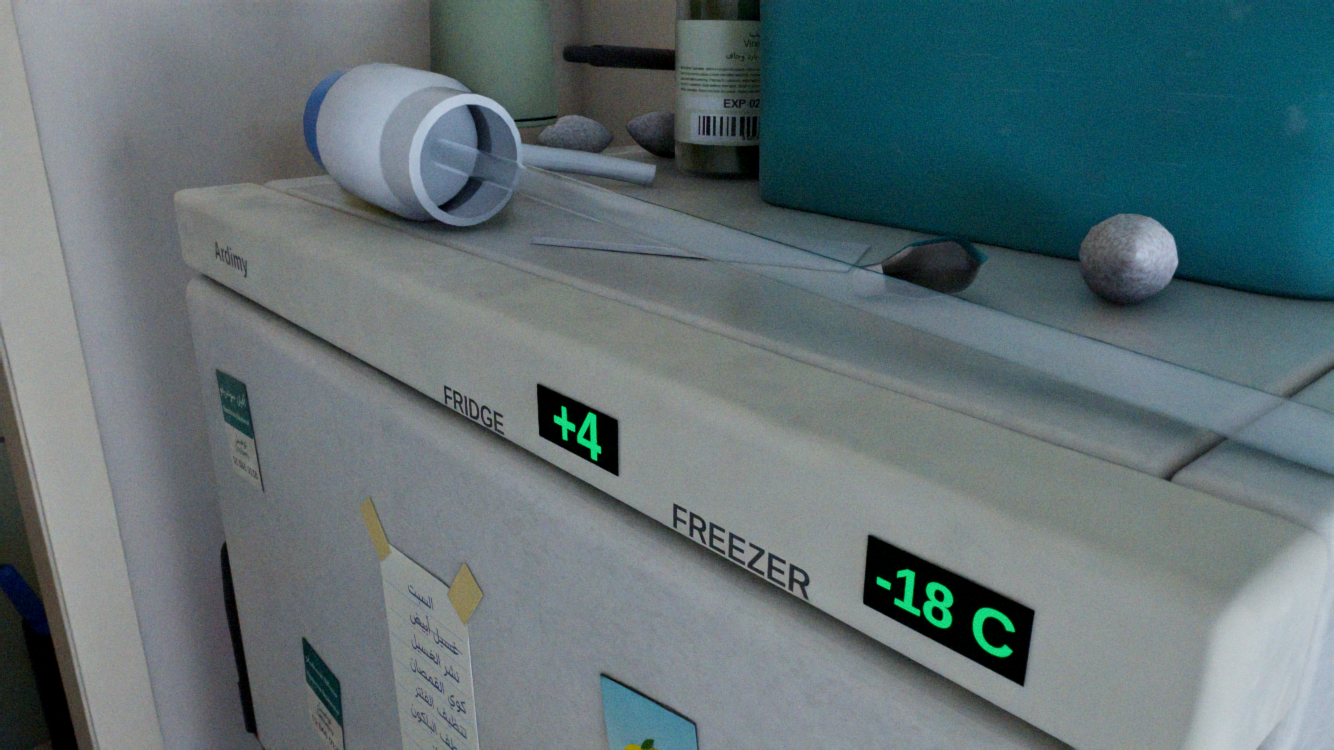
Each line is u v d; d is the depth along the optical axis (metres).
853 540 0.281
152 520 1.186
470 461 0.438
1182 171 0.456
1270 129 0.426
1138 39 0.456
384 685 0.579
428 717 0.537
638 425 0.345
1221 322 0.405
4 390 1.082
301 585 0.653
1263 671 0.222
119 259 1.090
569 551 0.391
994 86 0.512
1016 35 0.497
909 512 0.264
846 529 0.282
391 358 0.482
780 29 0.604
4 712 2.484
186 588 1.234
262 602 0.731
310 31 1.163
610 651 0.384
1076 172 0.492
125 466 1.149
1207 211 0.452
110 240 1.079
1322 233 0.425
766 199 0.649
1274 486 0.263
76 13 1.006
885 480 0.270
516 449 0.427
